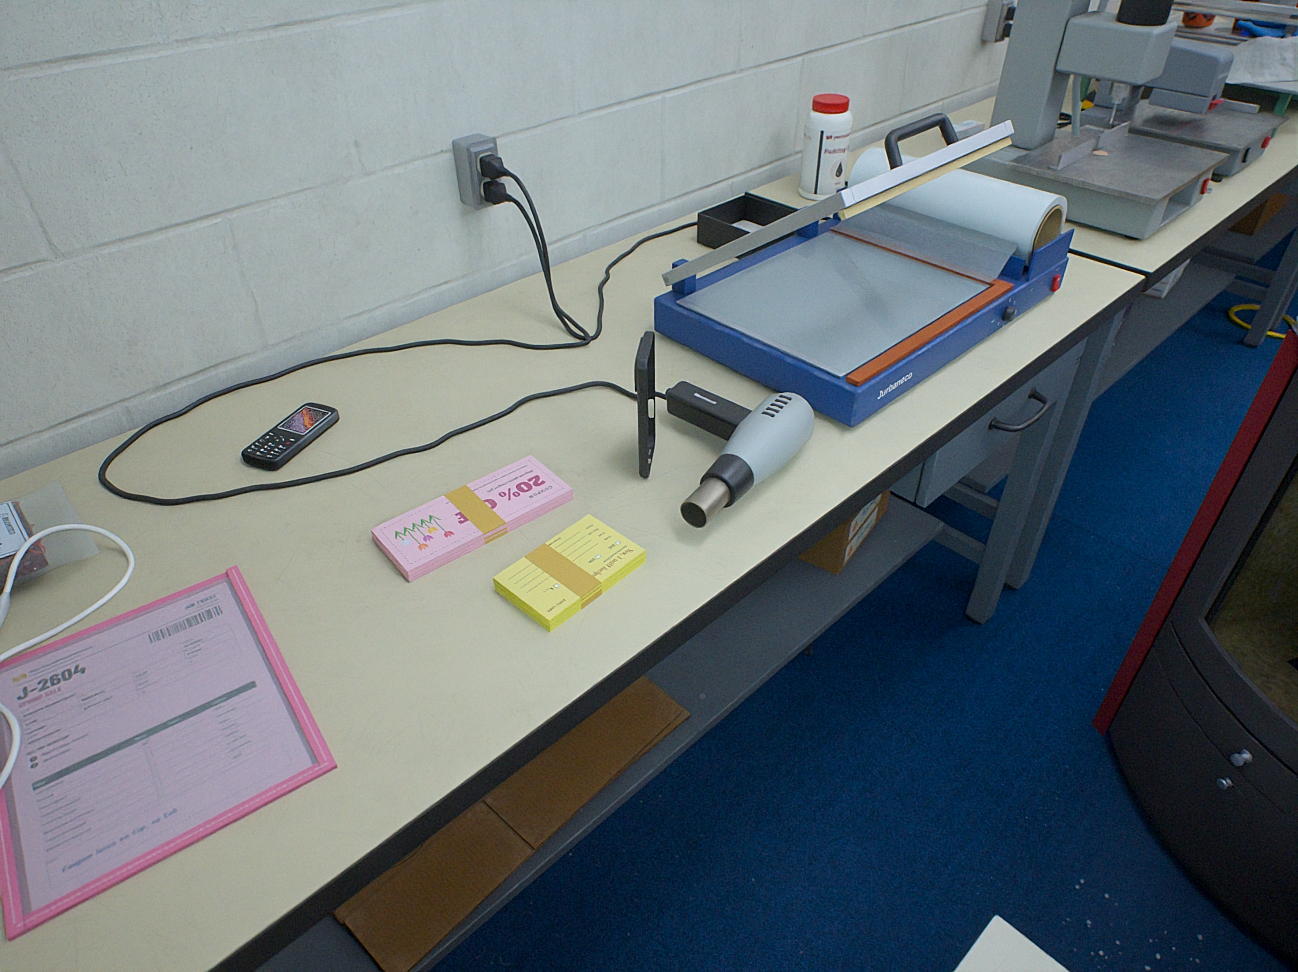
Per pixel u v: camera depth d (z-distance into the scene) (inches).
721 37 63.78
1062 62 64.57
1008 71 67.83
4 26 35.91
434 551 37.34
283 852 27.44
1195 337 120.36
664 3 58.81
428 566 37.06
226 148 43.86
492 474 41.53
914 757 68.68
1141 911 59.08
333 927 50.16
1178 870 61.28
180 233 44.14
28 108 37.65
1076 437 72.05
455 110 51.65
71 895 26.25
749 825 64.32
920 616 80.37
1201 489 94.38
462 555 38.04
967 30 86.05
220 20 41.18
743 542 38.52
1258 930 57.38
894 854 62.44
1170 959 56.64
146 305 44.55
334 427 45.92
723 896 60.21
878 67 78.63
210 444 44.84
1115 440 101.63
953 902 59.70
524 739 30.74
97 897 26.38
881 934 58.09
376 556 38.09
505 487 40.74
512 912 59.52
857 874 61.32
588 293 57.90
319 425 44.97
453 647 33.97
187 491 41.82
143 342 45.25
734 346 48.34
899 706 72.51
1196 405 107.17
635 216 65.83
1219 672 54.64
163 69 40.47
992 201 52.96
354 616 35.31
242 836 27.88
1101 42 62.15
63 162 39.39
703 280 53.33
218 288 46.68
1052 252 53.17
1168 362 115.23
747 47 66.07
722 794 66.34
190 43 40.75
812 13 69.40
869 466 42.74
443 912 50.15
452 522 38.82
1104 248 62.58
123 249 42.66
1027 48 66.09
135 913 25.99
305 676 32.93
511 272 59.99
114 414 45.85
